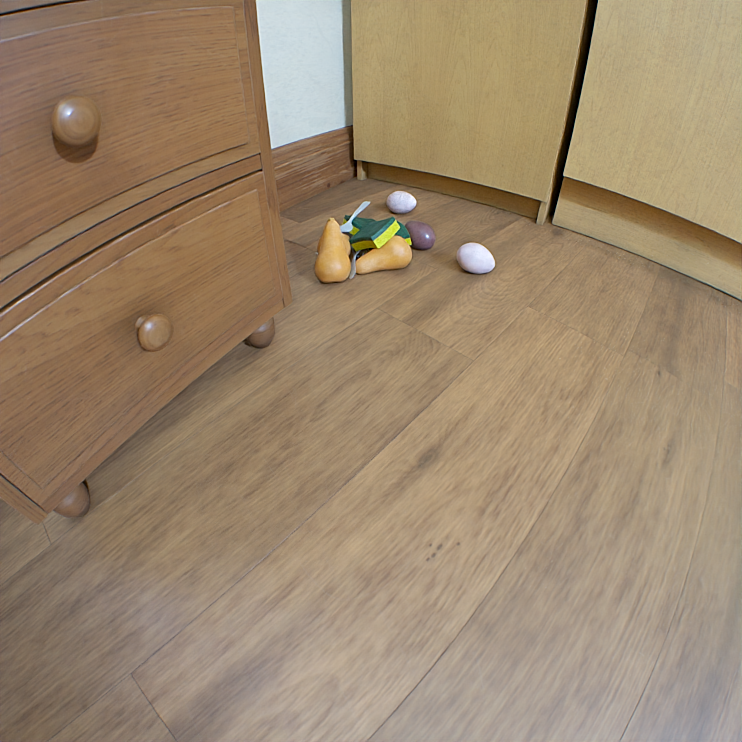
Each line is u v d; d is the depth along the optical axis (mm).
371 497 423
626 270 795
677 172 643
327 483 435
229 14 256
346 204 996
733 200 599
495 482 434
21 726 218
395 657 308
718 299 741
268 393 528
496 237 868
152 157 277
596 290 725
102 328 308
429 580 359
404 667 302
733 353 603
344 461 455
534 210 949
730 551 348
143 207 300
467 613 335
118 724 243
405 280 724
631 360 580
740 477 417
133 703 260
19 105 166
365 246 738
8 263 212
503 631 321
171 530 387
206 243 374
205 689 279
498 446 469
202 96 285
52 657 274
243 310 467
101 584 336
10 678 248
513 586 351
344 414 504
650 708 251
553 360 576
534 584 351
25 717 226
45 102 181
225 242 395
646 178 694
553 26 587
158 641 304
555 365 569
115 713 250
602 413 503
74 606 315
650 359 583
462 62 743
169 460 450
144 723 249
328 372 556
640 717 247
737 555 343
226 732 254
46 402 279
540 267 777
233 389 533
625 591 336
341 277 684
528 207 953
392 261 713
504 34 650
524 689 281
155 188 297
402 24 738
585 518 398
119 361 337
